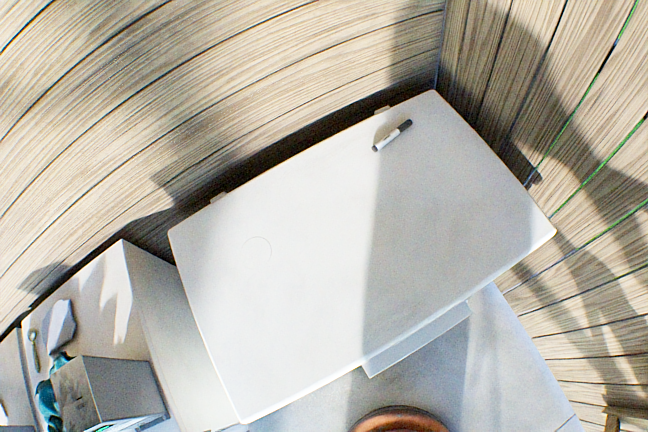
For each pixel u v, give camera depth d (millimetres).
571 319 952
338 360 632
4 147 378
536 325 1218
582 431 1173
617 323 725
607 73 441
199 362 844
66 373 423
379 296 672
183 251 748
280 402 609
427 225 719
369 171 781
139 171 688
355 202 754
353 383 1385
